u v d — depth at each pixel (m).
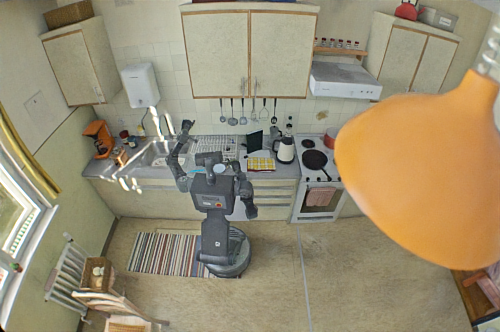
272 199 2.206
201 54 1.495
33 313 1.069
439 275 2.018
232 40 1.436
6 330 0.774
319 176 2.003
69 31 1.274
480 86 0.223
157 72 1.883
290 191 2.179
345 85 1.533
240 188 1.477
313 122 2.310
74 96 1.638
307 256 2.313
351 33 1.681
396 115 0.307
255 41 1.445
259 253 2.340
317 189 2.024
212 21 1.340
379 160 0.296
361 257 2.279
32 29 1.141
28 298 1.068
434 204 0.234
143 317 1.315
